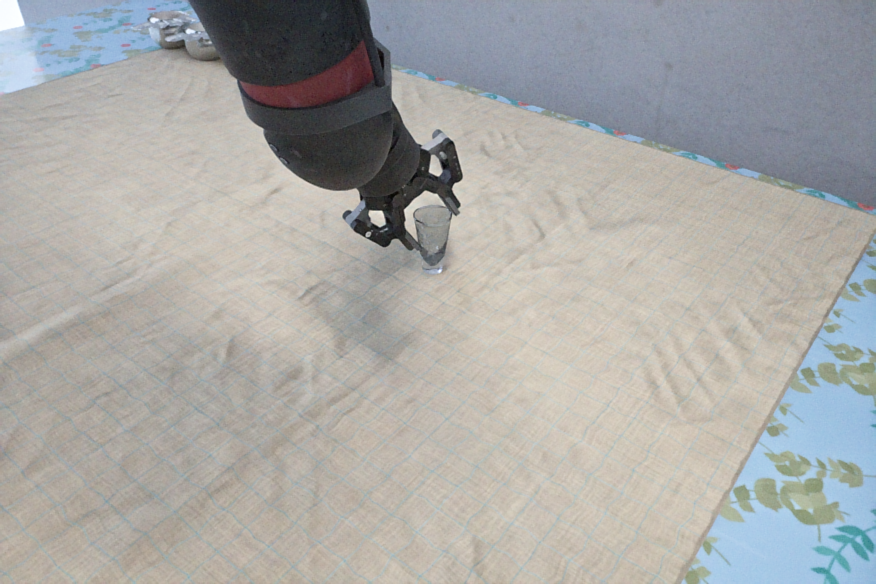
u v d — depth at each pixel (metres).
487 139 1.117
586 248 0.874
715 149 1.189
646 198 0.974
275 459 0.609
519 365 0.706
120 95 1.244
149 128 1.134
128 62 1.375
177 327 0.748
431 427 0.640
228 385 0.680
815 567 0.535
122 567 0.526
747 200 0.972
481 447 0.623
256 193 0.974
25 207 0.939
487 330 0.748
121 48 1.441
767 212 0.947
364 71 0.411
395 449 0.620
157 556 0.535
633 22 1.178
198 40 1.343
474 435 0.633
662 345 0.732
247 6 0.342
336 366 0.703
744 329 0.754
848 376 0.700
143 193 0.972
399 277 0.822
